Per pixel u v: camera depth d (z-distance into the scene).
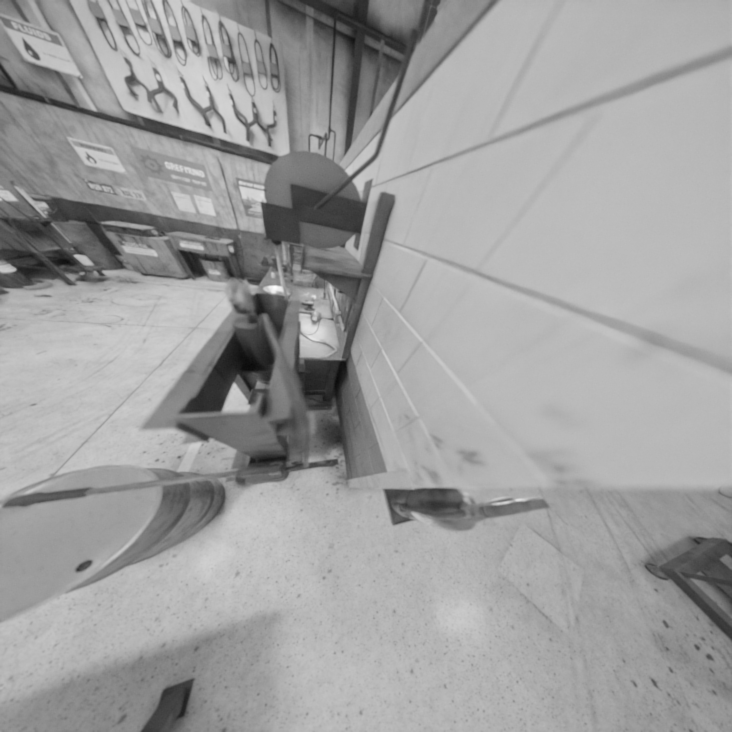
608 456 0.178
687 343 0.140
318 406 1.895
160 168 2.858
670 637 1.063
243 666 0.783
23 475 1.122
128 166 2.799
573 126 0.200
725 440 0.128
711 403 0.132
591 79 0.187
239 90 2.391
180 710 0.691
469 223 0.330
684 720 0.864
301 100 2.595
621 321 0.170
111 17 1.942
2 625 0.762
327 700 0.758
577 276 0.197
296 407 0.241
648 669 0.961
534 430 0.237
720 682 0.968
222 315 2.978
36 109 2.320
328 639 0.867
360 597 0.981
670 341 0.147
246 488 1.263
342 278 0.828
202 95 2.384
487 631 0.966
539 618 1.033
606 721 0.828
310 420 0.246
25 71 2.165
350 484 1.297
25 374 1.625
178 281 3.705
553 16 0.219
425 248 0.455
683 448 0.142
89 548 0.582
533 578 1.159
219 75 2.288
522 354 0.253
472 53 0.322
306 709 0.737
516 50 0.254
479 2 0.304
